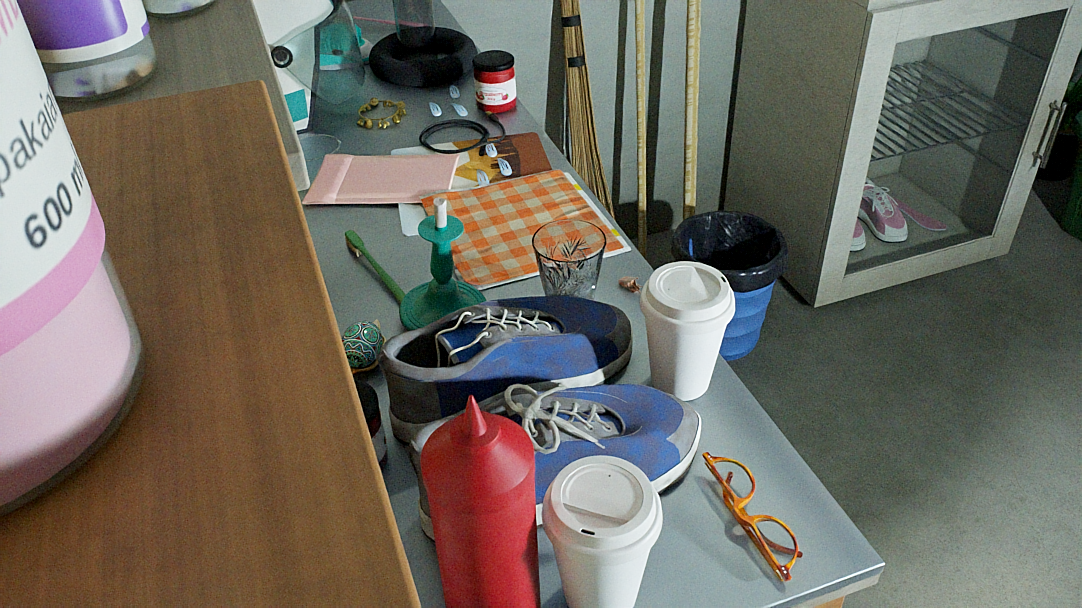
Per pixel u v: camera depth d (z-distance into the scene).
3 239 0.131
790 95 2.140
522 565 0.668
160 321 0.191
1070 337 2.193
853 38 1.874
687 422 0.833
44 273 0.139
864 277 2.262
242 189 0.232
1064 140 2.630
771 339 2.226
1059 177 2.728
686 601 0.745
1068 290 2.332
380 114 1.443
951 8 1.859
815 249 2.194
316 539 0.146
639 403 0.840
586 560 0.652
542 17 2.092
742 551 0.780
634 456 0.789
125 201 0.229
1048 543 1.740
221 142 0.252
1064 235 2.519
